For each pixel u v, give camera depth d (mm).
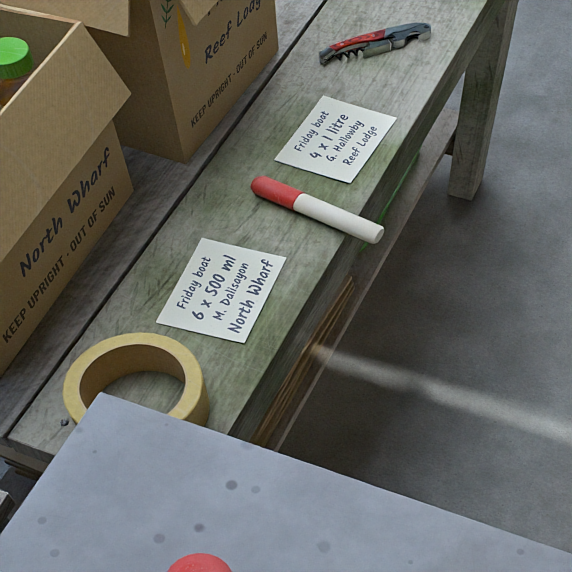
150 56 864
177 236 935
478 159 1742
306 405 1612
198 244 924
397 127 1006
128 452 600
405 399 1611
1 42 780
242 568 555
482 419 1585
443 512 569
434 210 1839
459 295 1726
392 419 1591
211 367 850
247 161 987
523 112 1976
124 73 901
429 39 1080
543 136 1937
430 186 1874
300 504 576
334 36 1090
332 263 919
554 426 1572
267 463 592
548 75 2035
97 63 794
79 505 581
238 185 969
